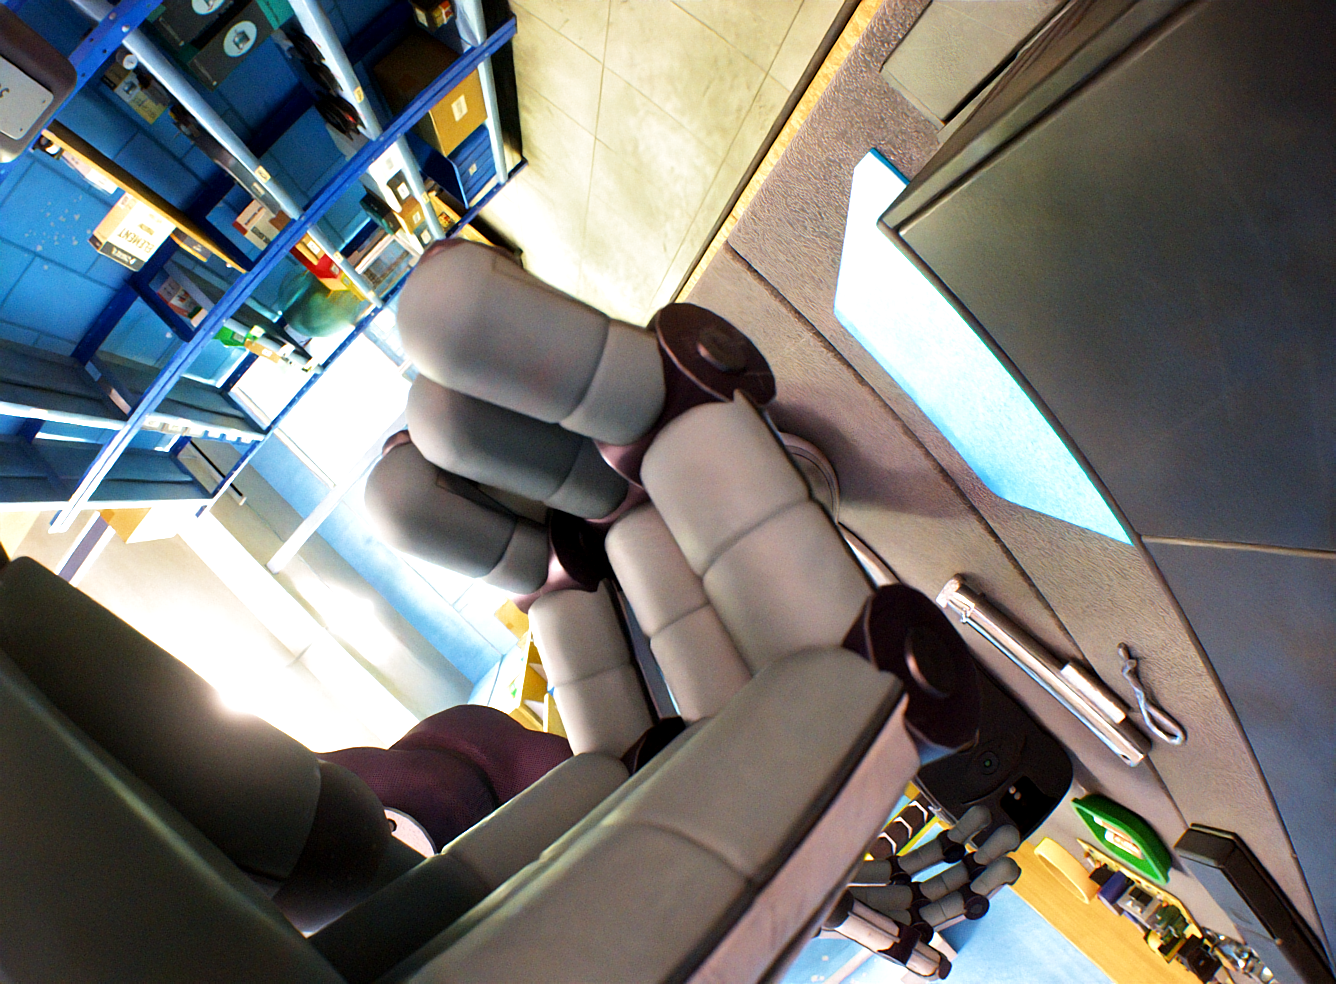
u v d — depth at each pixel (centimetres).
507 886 5.5
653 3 119.2
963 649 5.3
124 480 225.2
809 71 15.1
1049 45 5.0
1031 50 6.3
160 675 6.6
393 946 6.0
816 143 16.0
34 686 5.3
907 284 17.6
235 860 6.5
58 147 99.8
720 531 5.7
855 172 15.5
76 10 94.9
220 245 172.7
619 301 323.3
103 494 205.2
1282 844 16.5
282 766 7.3
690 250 214.8
